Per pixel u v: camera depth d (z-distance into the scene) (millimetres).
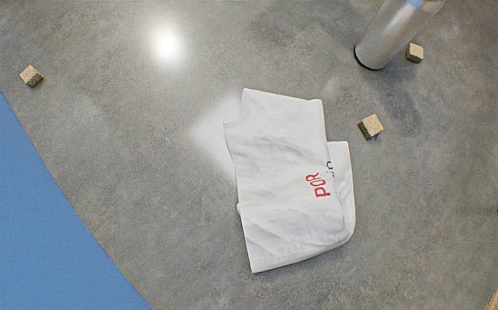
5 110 357
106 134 372
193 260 335
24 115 379
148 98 386
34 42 413
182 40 410
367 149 373
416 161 370
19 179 273
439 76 407
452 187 361
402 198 356
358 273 332
